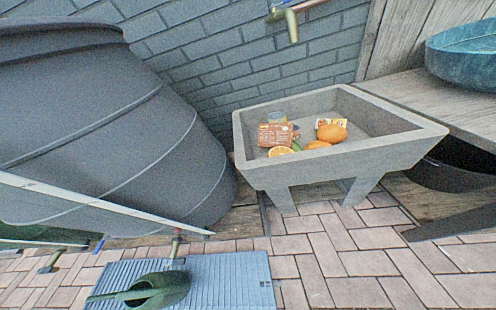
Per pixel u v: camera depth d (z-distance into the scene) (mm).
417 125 377
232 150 1041
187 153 382
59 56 209
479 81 370
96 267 1032
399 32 516
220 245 921
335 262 721
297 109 731
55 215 262
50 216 263
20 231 512
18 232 510
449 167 527
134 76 301
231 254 860
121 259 1025
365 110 537
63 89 213
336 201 933
